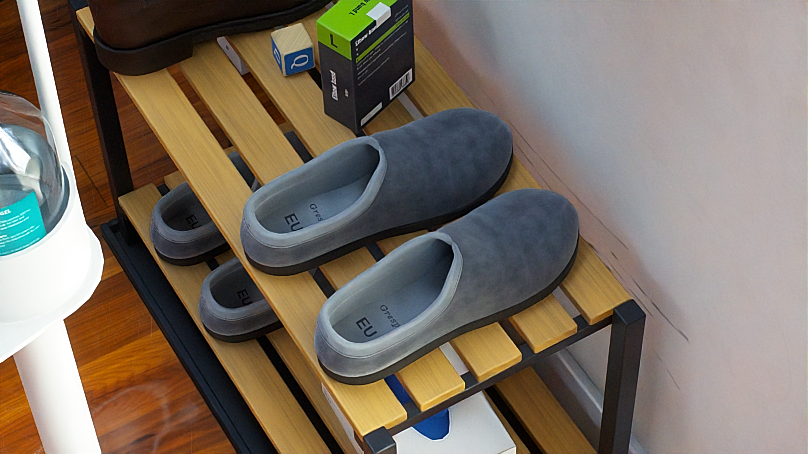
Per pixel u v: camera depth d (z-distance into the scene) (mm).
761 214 1503
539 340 1670
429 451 1848
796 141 1406
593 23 1627
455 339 1673
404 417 1631
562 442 1955
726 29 1428
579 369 1995
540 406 1983
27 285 1023
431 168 1718
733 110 1472
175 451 2076
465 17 1877
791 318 1533
